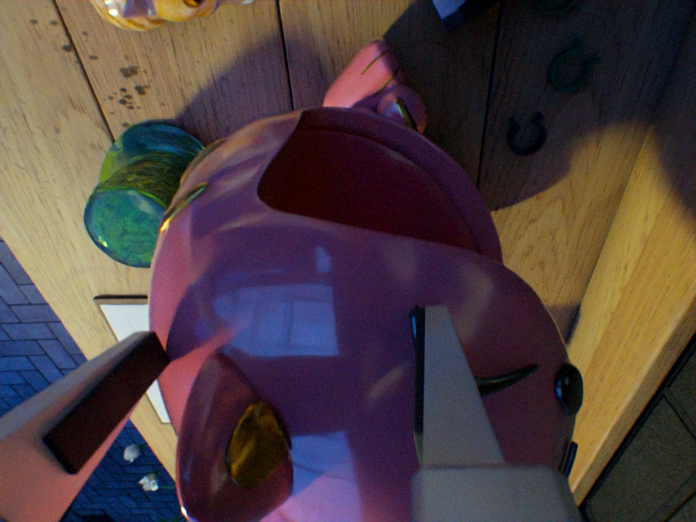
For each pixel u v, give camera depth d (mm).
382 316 88
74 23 248
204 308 94
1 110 281
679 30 249
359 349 86
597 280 359
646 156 288
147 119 285
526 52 257
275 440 84
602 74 265
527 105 278
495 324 97
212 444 75
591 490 438
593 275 365
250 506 77
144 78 268
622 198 318
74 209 330
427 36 252
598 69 263
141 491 2666
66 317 407
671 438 315
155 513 2879
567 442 121
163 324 103
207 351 92
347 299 88
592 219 334
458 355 63
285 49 264
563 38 252
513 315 101
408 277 91
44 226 340
